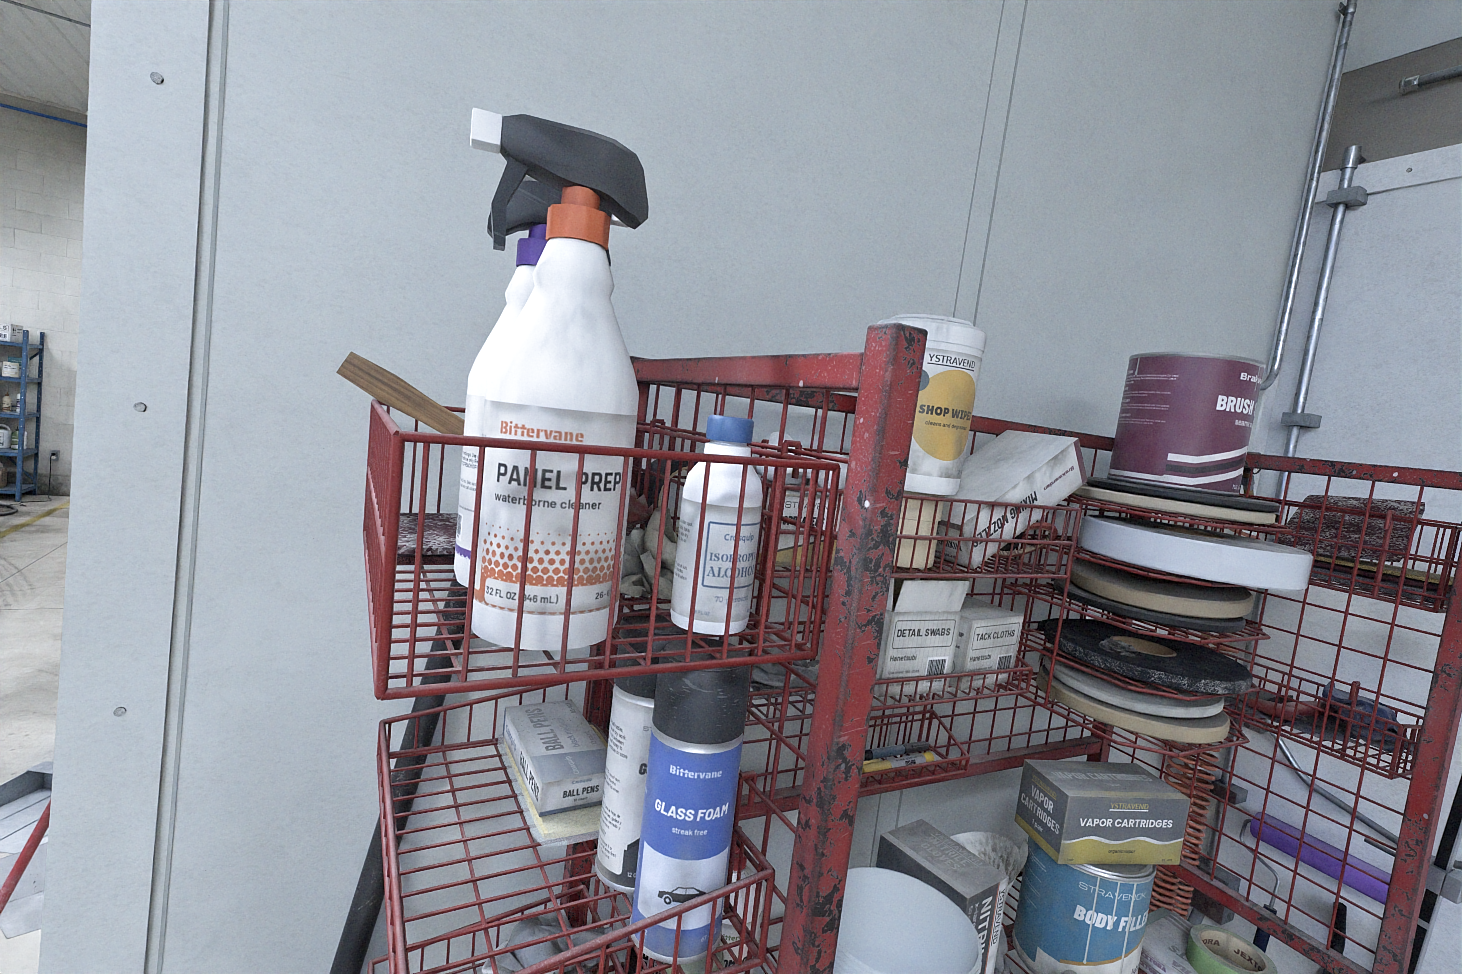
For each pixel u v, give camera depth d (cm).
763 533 76.4
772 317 99.8
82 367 65.2
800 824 44.1
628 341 90.1
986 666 96.6
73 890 70.2
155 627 70.3
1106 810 98.2
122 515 67.9
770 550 42.5
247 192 69.6
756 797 95.0
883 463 40.6
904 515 82.6
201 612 72.4
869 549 41.0
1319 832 155.4
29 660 391.9
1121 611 98.3
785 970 44.4
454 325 80.1
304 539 75.9
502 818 90.7
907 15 103.8
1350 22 155.2
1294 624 161.7
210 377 70.2
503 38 78.6
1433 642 141.8
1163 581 108.8
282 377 73.0
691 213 91.9
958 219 113.8
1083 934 98.4
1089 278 130.9
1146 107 131.9
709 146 91.8
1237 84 144.1
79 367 65.1
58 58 625.7
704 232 93.1
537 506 37.8
